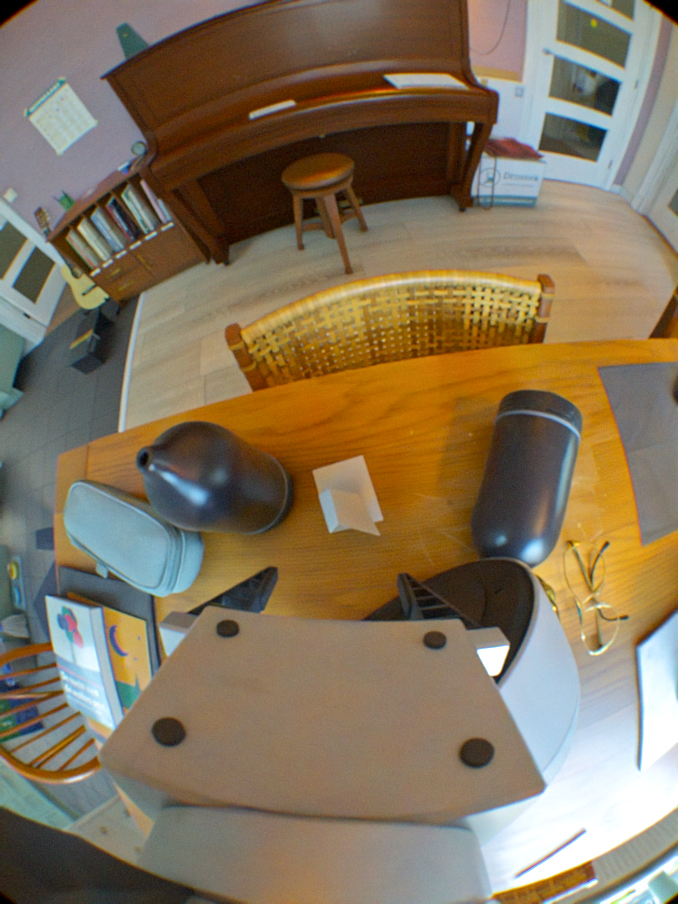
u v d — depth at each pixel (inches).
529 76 22.32
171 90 19.70
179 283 61.30
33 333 70.09
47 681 18.00
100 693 11.01
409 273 13.31
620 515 10.43
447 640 2.68
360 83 24.50
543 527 8.21
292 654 2.48
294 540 12.92
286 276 54.81
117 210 39.36
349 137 37.04
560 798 6.87
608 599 9.71
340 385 14.14
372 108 25.56
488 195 48.66
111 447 16.10
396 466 12.87
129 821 18.93
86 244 44.18
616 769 6.42
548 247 46.98
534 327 14.08
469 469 12.30
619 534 10.25
